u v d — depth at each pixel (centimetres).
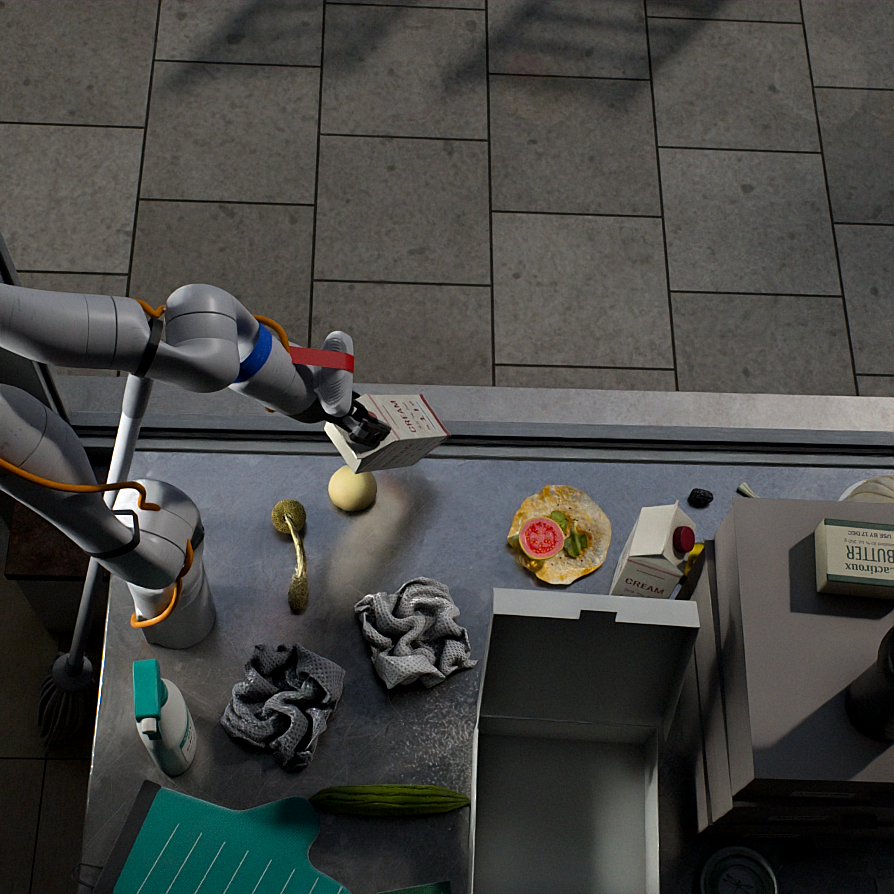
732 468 194.0
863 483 185.9
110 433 242.3
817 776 143.0
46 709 244.8
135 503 150.6
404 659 173.0
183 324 133.8
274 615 180.6
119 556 147.1
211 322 134.0
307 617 180.8
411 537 186.5
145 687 149.3
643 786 173.7
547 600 152.6
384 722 175.5
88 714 262.0
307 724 171.4
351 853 168.4
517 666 162.2
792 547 153.8
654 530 166.6
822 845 166.5
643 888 168.4
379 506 188.1
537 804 171.9
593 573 186.0
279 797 170.7
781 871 170.8
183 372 132.9
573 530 187.7
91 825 167.8
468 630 181.4
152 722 148.0
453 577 184.4
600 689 164.7
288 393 146.2
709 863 168.3
